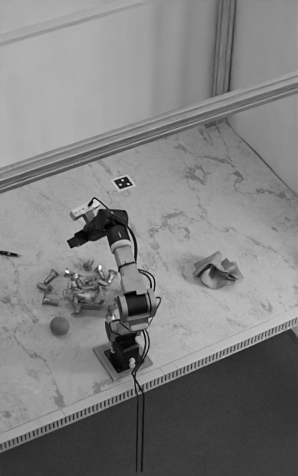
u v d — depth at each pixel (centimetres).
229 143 378.1
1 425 289.0
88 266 330.6
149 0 277.8
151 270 332.7
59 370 303.5
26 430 288.5
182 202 355.4
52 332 310.8
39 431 290.8
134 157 371.5
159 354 308.6
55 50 331.5
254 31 347.7
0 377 301.1
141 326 273.5
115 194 357.5
